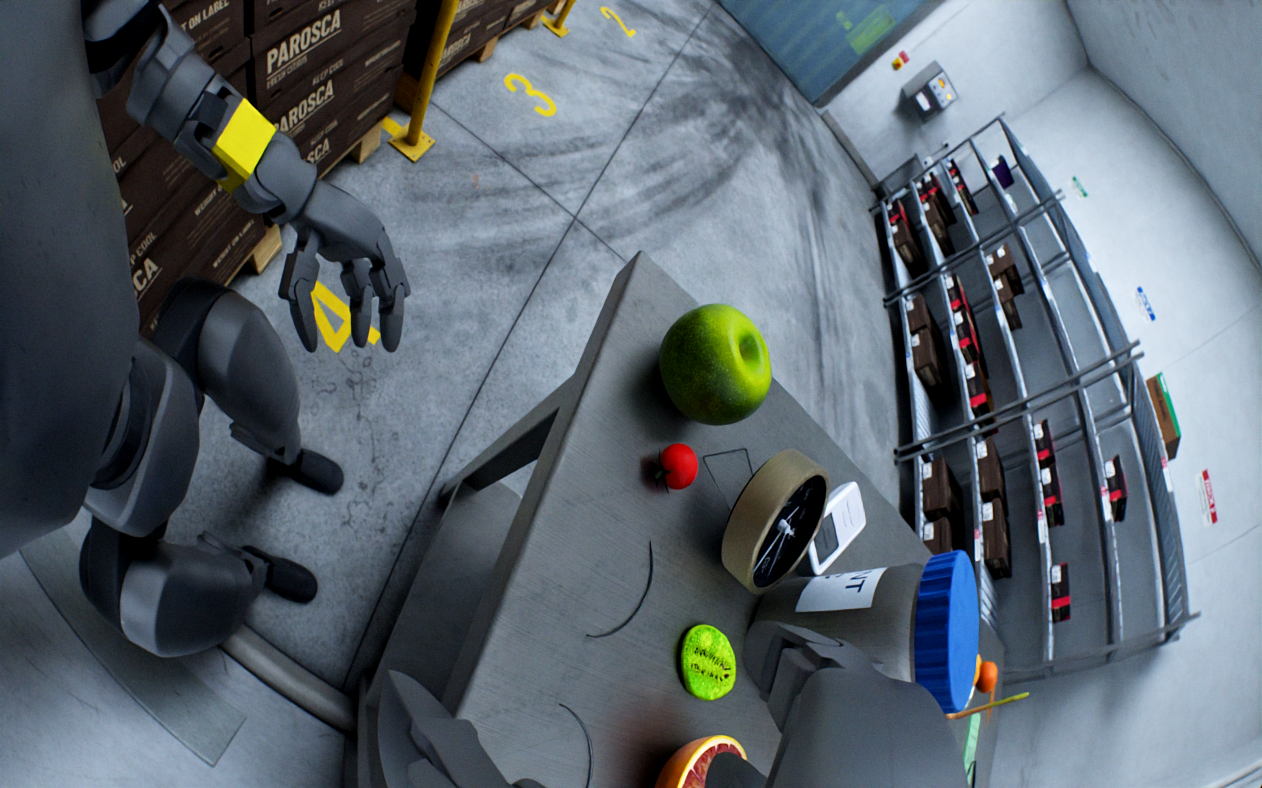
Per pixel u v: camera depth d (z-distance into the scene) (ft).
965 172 11.523
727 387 0.835
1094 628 3.402
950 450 8.575
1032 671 4.220
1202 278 2.525
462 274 4.008
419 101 3.613
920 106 10.812
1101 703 2.516
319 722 1.897
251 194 0.793
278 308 2.929
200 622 0.797
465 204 4.263
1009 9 7.311
